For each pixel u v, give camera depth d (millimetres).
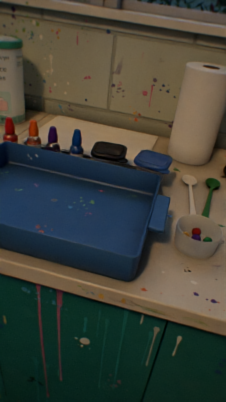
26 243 445
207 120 721
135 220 561
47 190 606
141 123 917
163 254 500
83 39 836
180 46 792
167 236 539
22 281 497
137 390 585
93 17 803
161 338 511
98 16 781
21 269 450
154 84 853
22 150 654
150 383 563
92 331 523
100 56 848
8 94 806
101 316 497
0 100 808
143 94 873
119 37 813
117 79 868
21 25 854
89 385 616
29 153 654
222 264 498
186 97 717
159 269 472
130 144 826
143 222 559
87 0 852
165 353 508
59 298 497
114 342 524
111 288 431
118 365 557
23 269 449
